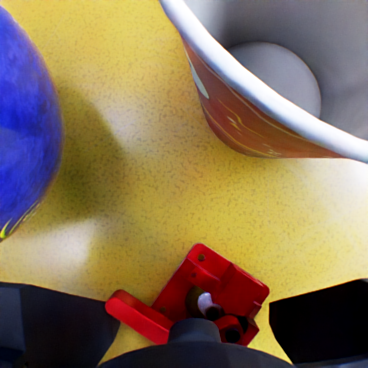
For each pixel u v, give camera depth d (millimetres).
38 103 89
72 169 155
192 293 151
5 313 75
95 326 118
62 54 158
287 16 127
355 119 112
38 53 96
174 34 156
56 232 154
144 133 155
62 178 155
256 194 152
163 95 155
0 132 72
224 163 153
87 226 153
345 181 151
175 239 152
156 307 147
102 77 156
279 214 151
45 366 83
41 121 91
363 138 94
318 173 151
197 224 152
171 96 155
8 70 73
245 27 136
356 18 103
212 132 154
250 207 152
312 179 151
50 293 91
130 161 154
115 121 155
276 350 148
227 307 130
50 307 90
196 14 100
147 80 156
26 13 160
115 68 156
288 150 79
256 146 99
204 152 153
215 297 132
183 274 142
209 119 128
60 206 154
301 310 108
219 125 112
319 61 138
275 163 152
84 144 155
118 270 152
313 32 127
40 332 83
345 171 151
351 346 76
